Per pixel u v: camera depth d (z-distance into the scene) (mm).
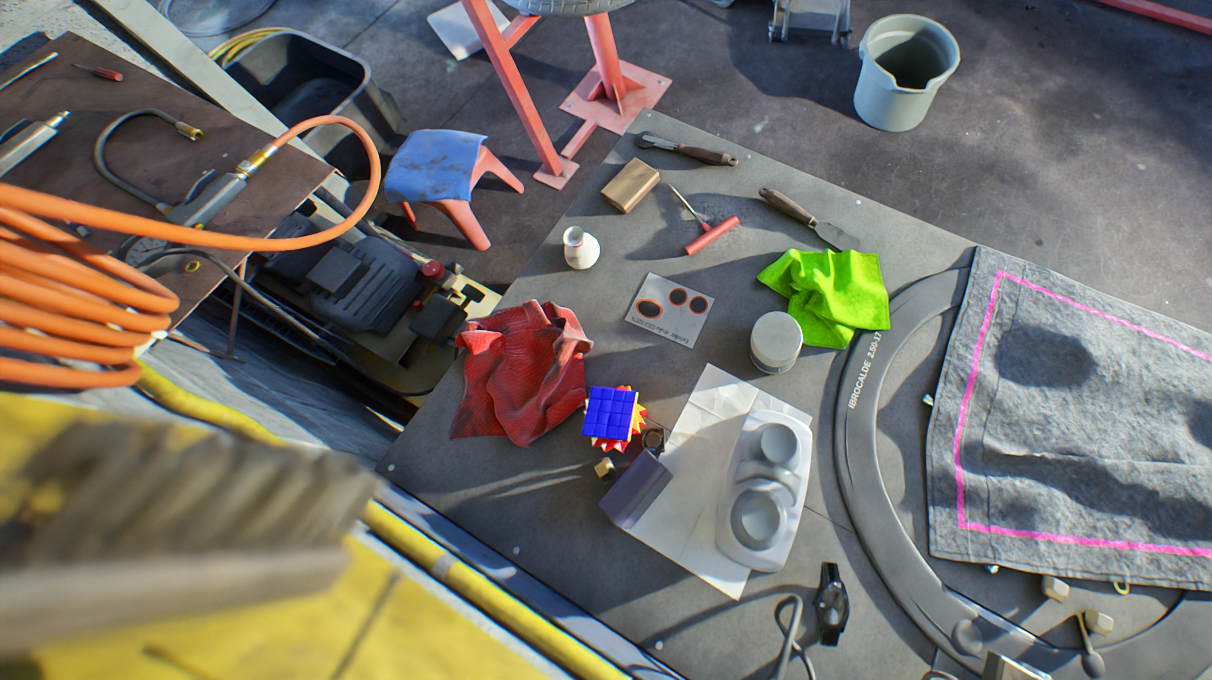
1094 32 2356
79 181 867
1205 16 2403
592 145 2067
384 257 1194
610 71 2022
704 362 826
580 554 706
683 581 692
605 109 2142
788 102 2168
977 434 771
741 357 830
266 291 1370
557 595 681
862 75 2015
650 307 865
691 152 993
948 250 917
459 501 736
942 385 796
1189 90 2196
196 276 788
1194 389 792
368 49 2312
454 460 760
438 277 1258
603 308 868
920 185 1979
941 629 664
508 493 740
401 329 1261
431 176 1685
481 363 816
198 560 142
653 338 844
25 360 485
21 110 938
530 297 877
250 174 859
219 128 918
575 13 1483
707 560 703
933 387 808
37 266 391
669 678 619
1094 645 660
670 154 1013
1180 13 2355
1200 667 646
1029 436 769
